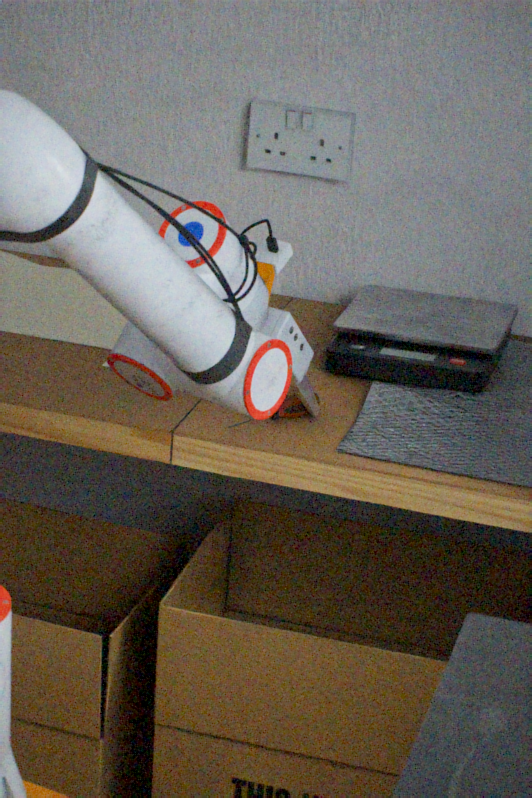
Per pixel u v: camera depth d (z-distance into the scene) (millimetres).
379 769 2346
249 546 2678
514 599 2594
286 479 2177
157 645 2386
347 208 2660
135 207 2751
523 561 2575
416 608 2637
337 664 2310
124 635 2464
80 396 2278
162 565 2707
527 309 2631
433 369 2362
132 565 2723
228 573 2892
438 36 2548
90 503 2923
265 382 1903
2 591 1681
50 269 2694
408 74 2577
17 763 2520
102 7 2671
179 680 2380
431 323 2470
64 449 2907
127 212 1677
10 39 2726
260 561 2680
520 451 2223
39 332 2471
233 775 2410
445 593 2619
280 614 2696
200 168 2704
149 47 2670
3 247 2831
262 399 1906
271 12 2604
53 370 2351
